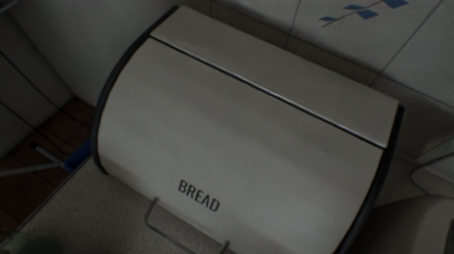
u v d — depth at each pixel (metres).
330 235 0.285
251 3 0.408
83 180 0.426
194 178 0.323
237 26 0.460
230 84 0.329
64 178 1.313
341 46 0.384
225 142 0.309
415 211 0.264
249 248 0.337
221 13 0.456
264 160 0.300
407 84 0.376
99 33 0.776
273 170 0.297
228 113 0.315
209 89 0.325
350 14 0.342
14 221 1.198
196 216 0.353
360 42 0.364
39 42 1.136
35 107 1.368
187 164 0.321
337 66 0.415
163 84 0.331
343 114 0.314
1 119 1.241
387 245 0.264
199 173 0.319
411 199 0.290
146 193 0.389
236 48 0.356
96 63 0.976
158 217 0.406
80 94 1.469
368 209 0.273
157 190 0.361
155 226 0.348
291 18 0.392
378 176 0.280
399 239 0.254
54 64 1.278
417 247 0.237
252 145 0.303
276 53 0.357
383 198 0.450
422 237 0.242
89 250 0.377
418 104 0.391
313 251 0.294
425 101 0.381
